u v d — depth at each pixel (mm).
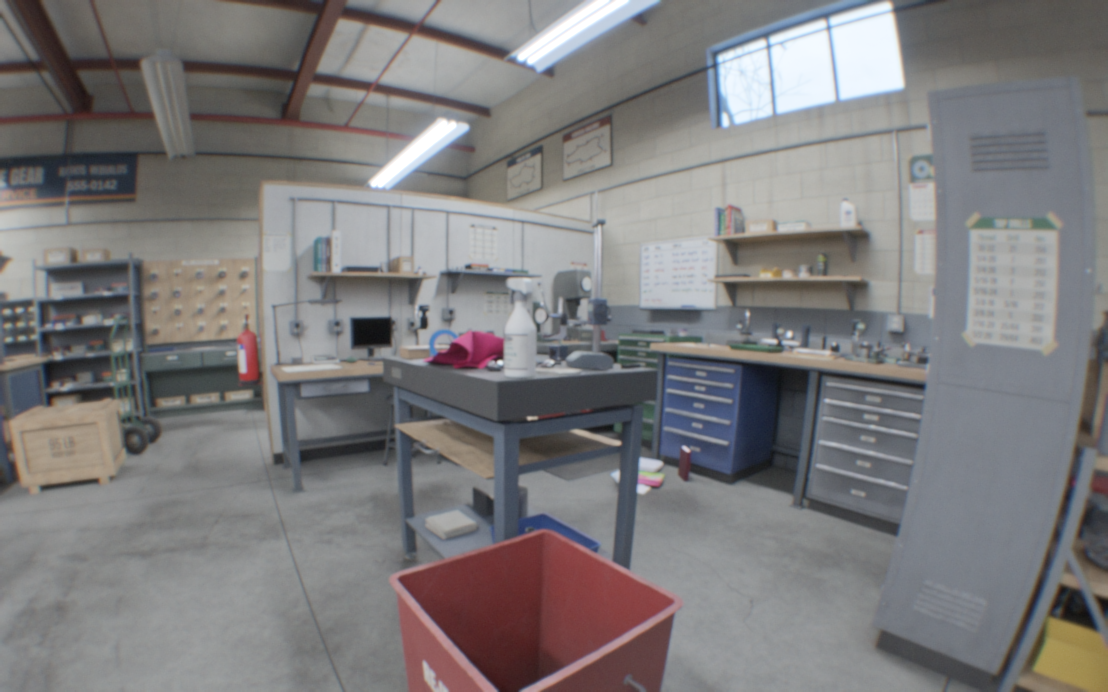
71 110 3620
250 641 1344
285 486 2823
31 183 3547
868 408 2097
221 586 1643
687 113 3532
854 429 2193
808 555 1940
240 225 5178
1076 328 729
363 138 5834
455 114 3883
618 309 4565
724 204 3415
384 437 3724
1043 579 1246
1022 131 743
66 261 3754
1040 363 822
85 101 3685
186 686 1084
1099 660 669
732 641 1403
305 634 1422
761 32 2842
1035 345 829
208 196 4871
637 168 4106
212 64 4012
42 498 2224
